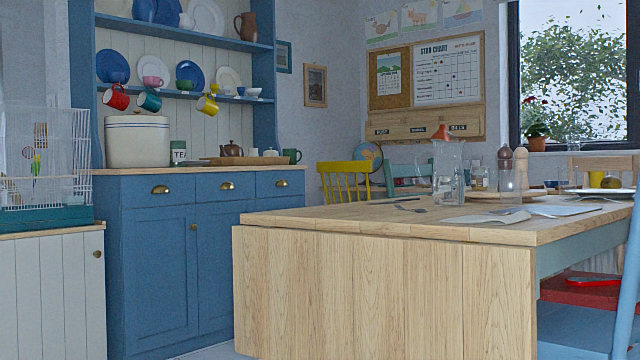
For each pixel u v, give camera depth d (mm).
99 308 2562
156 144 2757
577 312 1754
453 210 1770
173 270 2813
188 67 3360
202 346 2963
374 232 1484
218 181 3010
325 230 1588
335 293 1527
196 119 3413
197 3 3398
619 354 1363
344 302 1509
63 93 2853
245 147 3700
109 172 2632
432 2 4219
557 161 3694
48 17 2871
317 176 4270
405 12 4365
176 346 2845
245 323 1752
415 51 4305
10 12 4928
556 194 2425
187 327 2865
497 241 1276
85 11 2747
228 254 3071
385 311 1428
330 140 4381
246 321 1749
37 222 2390
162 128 2788
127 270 2620
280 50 3968
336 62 4433
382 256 1429
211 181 2976
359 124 4651
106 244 2690
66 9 2864
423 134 4211
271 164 3314
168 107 3268
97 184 2724
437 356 1341
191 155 3389
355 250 1481
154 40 3200
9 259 2281
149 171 2688
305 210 1877
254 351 1731
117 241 2629
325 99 4309
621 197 2054
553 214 1529
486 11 3964
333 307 1533
